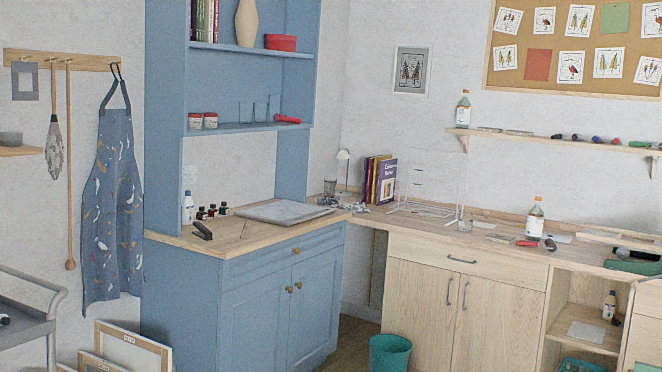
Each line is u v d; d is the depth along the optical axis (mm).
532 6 3154
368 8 3651
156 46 2379
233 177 3011
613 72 2996
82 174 2261
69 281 2285
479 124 3387
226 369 2453
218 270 2344
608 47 2996
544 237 2999
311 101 3126
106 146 2256
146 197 2517
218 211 2815
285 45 2907
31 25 2008
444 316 3031
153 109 2432
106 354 2372
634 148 2851
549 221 3236
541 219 2905
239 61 2889
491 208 3411
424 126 3558
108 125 2249
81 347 2381
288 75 3180
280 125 2947
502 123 3320
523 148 3278
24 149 1871
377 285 3858
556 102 3163
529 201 3297
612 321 2954
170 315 2516
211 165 2859
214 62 2744
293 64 3155
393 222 3124
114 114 2262
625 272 2538
